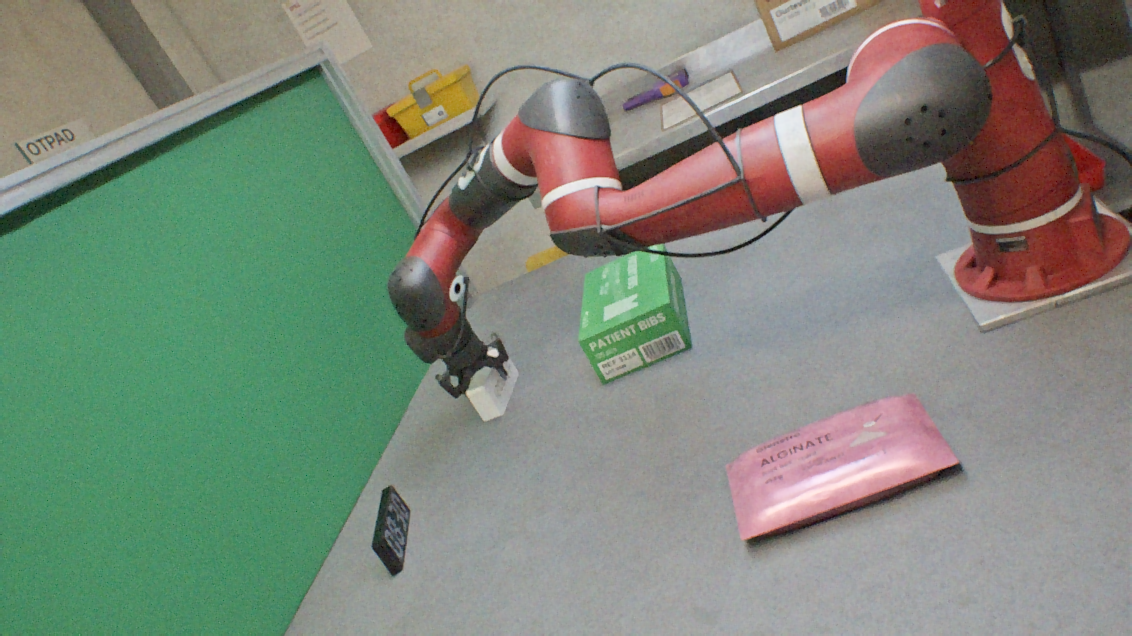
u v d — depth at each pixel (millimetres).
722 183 918
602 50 2630
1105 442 818
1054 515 774
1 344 1015
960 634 718
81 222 1191
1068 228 1027
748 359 1277
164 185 1370
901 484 868
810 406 1099
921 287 1215
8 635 900
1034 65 2473
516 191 1186
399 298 1304
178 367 1253
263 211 1584
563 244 1029
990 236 1068
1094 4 2378
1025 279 1063
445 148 2854
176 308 1294
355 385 1644
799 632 800
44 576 958
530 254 2992
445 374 1482
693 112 2121
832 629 785
